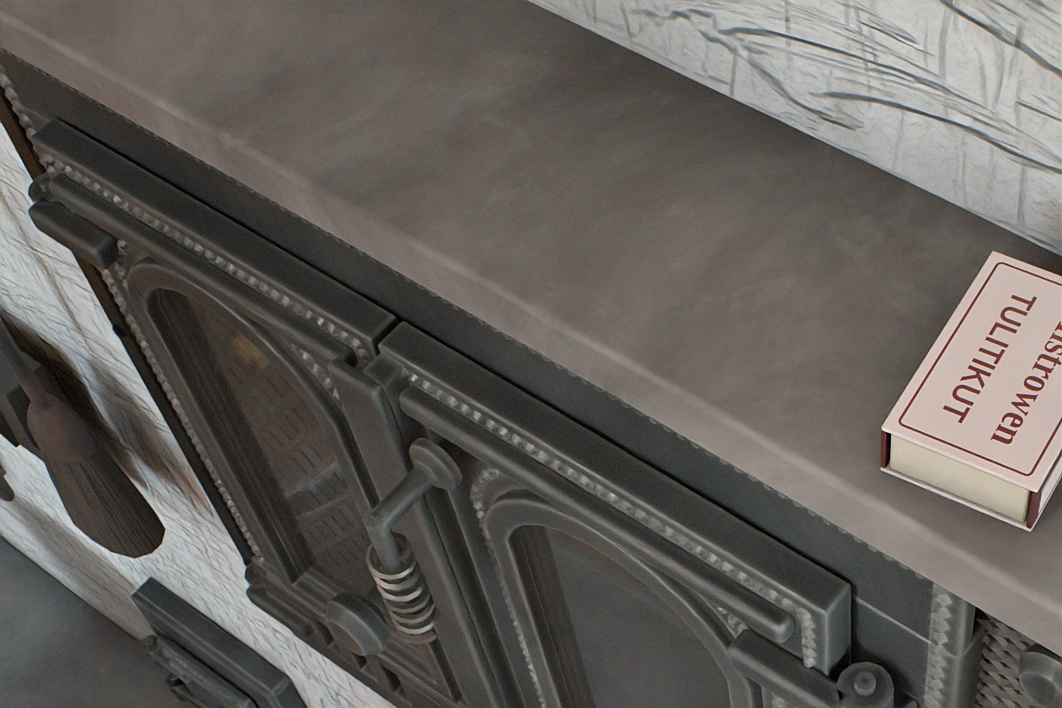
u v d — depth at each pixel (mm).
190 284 634
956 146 398
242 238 608
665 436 533
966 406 364
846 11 385
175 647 1387
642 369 394
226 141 438
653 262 409
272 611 932
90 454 1003
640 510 549
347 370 581
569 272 409
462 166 428
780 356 393
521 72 444
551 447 557
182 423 854
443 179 426
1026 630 372
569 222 417
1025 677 455
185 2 465
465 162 428
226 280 615
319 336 600
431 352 578
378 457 620
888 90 398
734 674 589
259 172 439
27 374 953
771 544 535
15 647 1673
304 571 886
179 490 1116
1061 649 368
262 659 1345
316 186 427
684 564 547
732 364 393
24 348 1088
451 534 666
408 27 455
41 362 1087
